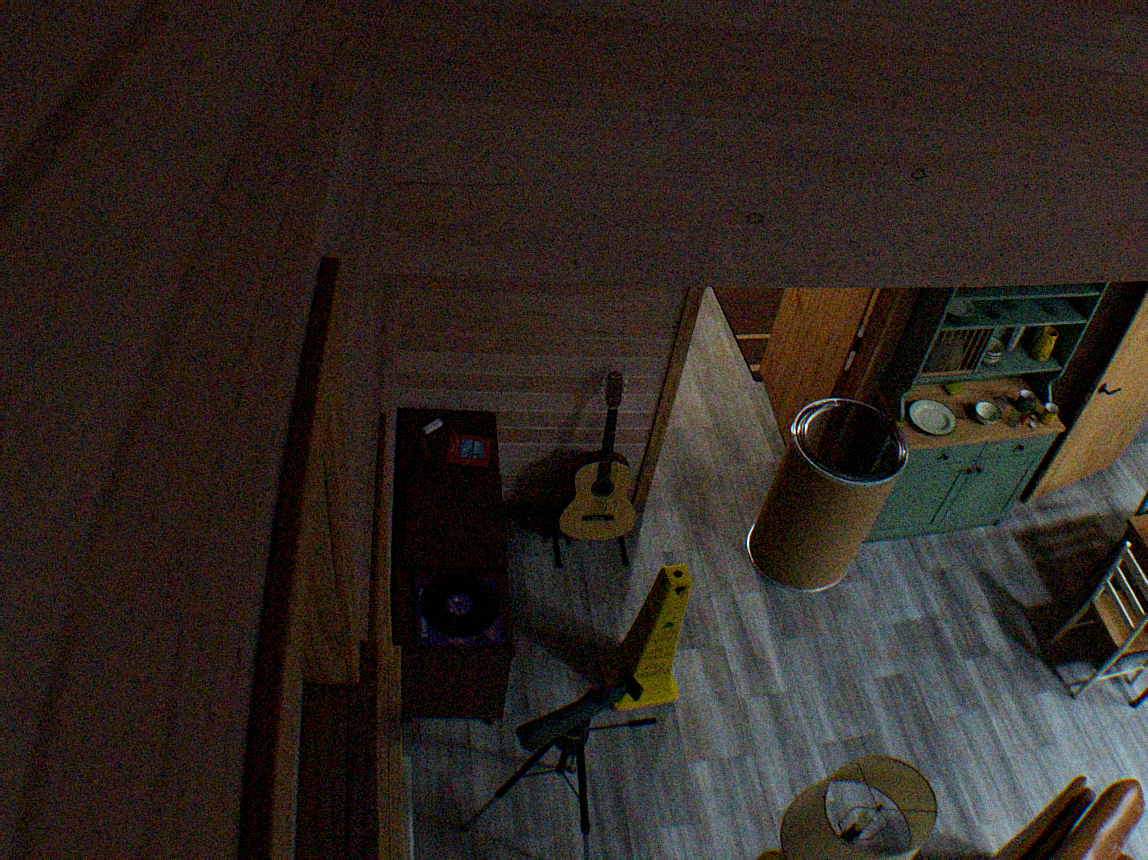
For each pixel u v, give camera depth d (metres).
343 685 1.080
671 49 0.868
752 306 6.344
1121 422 4.793
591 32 0.790
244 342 0.465
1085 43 0.663
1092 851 1.955
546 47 0.905
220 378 0.404
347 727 1.019
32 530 0.178
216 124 0.385
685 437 5.071
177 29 0.311
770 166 1.924
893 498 4.241
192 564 0.331
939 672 3.673
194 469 0.347
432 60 1.078
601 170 1.867
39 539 0.181
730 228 1.983
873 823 1.834
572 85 1.303
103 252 0.242
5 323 0.174
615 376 3.990
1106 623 3.476
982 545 4.466
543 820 2.844
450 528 3.343
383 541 2.323
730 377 5.616
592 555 4.195
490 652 2.873
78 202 0.221
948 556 4.384
